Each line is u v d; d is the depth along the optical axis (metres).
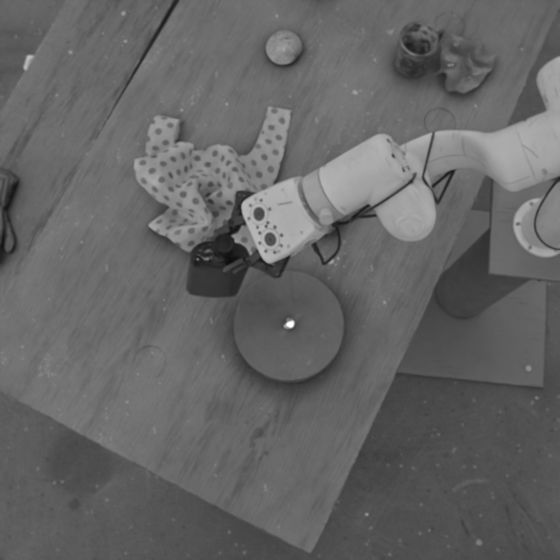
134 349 1.389
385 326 1.403
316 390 1.375
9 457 2.058
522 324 2.143
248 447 1.352
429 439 2.081
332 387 1.377
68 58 1.833
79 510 2.029
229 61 1.522
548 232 1.399
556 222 1.346
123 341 1.392
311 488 1.336
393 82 1.514
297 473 1.342
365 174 0.945
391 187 0.950
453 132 0.996
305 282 1.330
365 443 2.077
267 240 1.040
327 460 1.348
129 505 2.034
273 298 1.323
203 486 1.335
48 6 2.373
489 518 2.034
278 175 1.467
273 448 1.352
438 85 1.514
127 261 1.426
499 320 2.145
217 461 1.345
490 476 2.059
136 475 2.052
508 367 2.115
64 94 1.811
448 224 1.448
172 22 1.541
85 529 2.018
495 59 1.529
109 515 2.027
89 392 1.371
